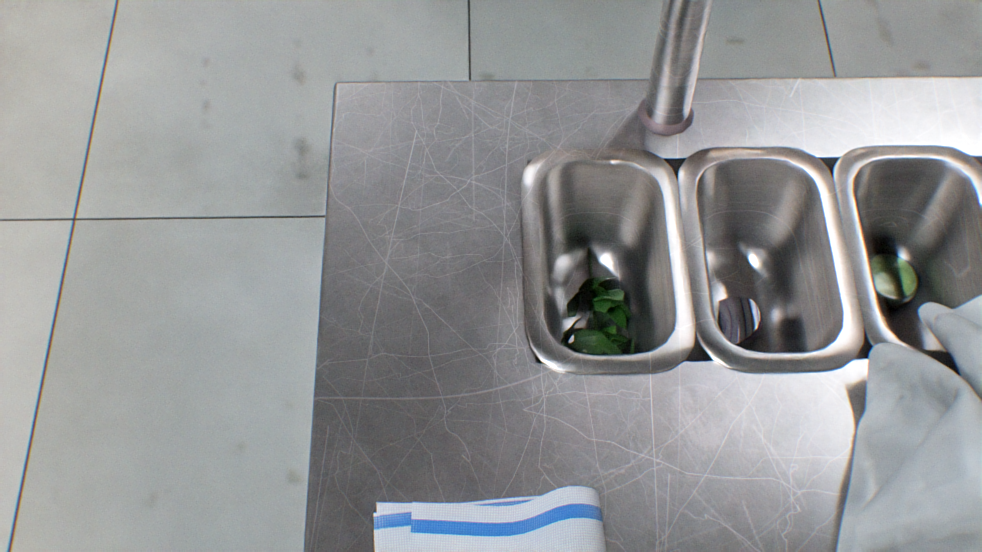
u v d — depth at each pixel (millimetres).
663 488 732
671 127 871
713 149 863
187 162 1920
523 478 735
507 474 736
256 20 2080
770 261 921
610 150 862
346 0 2106
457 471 737
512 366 774
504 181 851
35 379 1717
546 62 2034
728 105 889
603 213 899
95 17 2082
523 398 763
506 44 2055
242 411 1692
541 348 778
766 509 725
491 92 894
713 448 746
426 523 711
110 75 2013
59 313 1773
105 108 1976
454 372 772
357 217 834
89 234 1847
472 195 845
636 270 907
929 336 893
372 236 826
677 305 795
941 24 2085
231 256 1827
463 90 895
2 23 2073
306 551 710
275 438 1671
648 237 872
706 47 2054
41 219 1863
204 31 2066
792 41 2063
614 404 761
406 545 706
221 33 2064
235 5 2099
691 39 797
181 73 2017
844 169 855
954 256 870
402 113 883
